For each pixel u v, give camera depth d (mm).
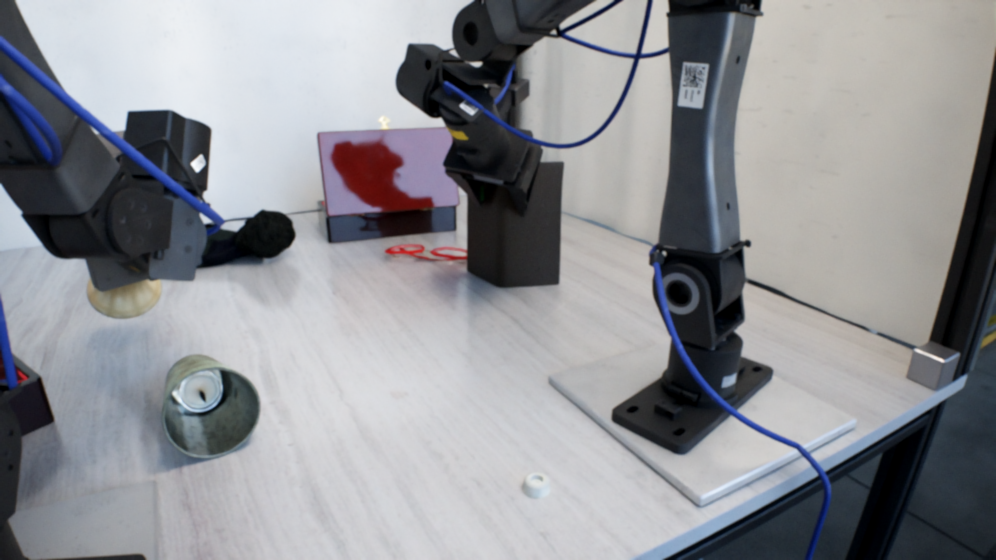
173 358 641
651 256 511
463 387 590
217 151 1166
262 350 663
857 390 581
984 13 542
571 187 1254
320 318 747
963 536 1329
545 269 852
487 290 843
